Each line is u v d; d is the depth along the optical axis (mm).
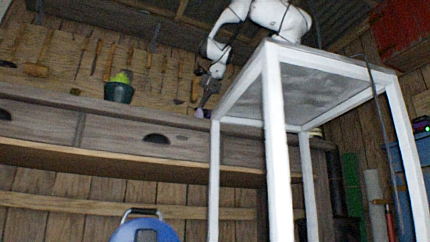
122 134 883
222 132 1035
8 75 1251
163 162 911
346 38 2043
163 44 1815
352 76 623
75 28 1572
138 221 895
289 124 1018
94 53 1507
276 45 554
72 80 1396
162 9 1860
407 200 1073
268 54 537
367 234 1649
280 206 419
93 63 1432
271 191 443
